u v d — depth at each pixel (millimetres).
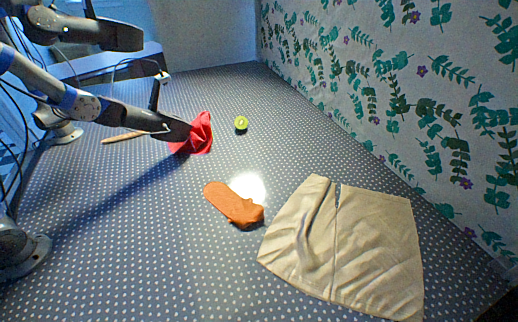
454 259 520
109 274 502
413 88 600
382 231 574
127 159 787
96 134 899
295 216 610
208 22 1365
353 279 489
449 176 571
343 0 739
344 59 807
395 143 699
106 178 720
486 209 511
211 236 571
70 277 496
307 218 587
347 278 491
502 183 471
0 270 479
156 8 1228
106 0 3133
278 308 452
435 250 537
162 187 691
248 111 1018
